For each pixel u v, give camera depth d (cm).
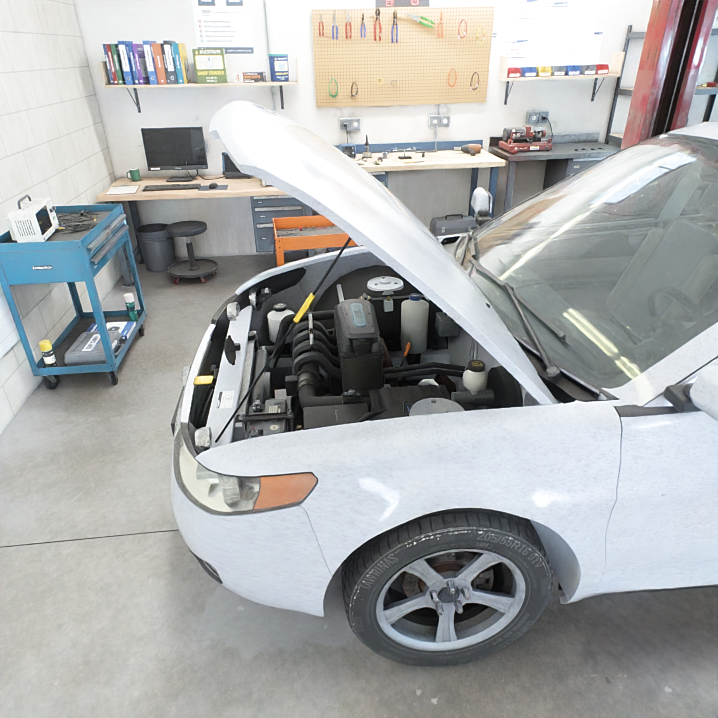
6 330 298.2
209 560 160.6
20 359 313.4
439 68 473.6
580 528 148.5
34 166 345.9
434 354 267.5
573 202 493.4
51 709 169.0
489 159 463.5
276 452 144.4
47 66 375.2
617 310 279.1
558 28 471.8
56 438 286.1
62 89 396.1
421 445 139.3
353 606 157.3
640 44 484.7
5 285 290.0
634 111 336.5
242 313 258.3
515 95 493.7
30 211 280.1
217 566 159.7
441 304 132.3
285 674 176.1
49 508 242.3
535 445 140.1
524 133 484.8
